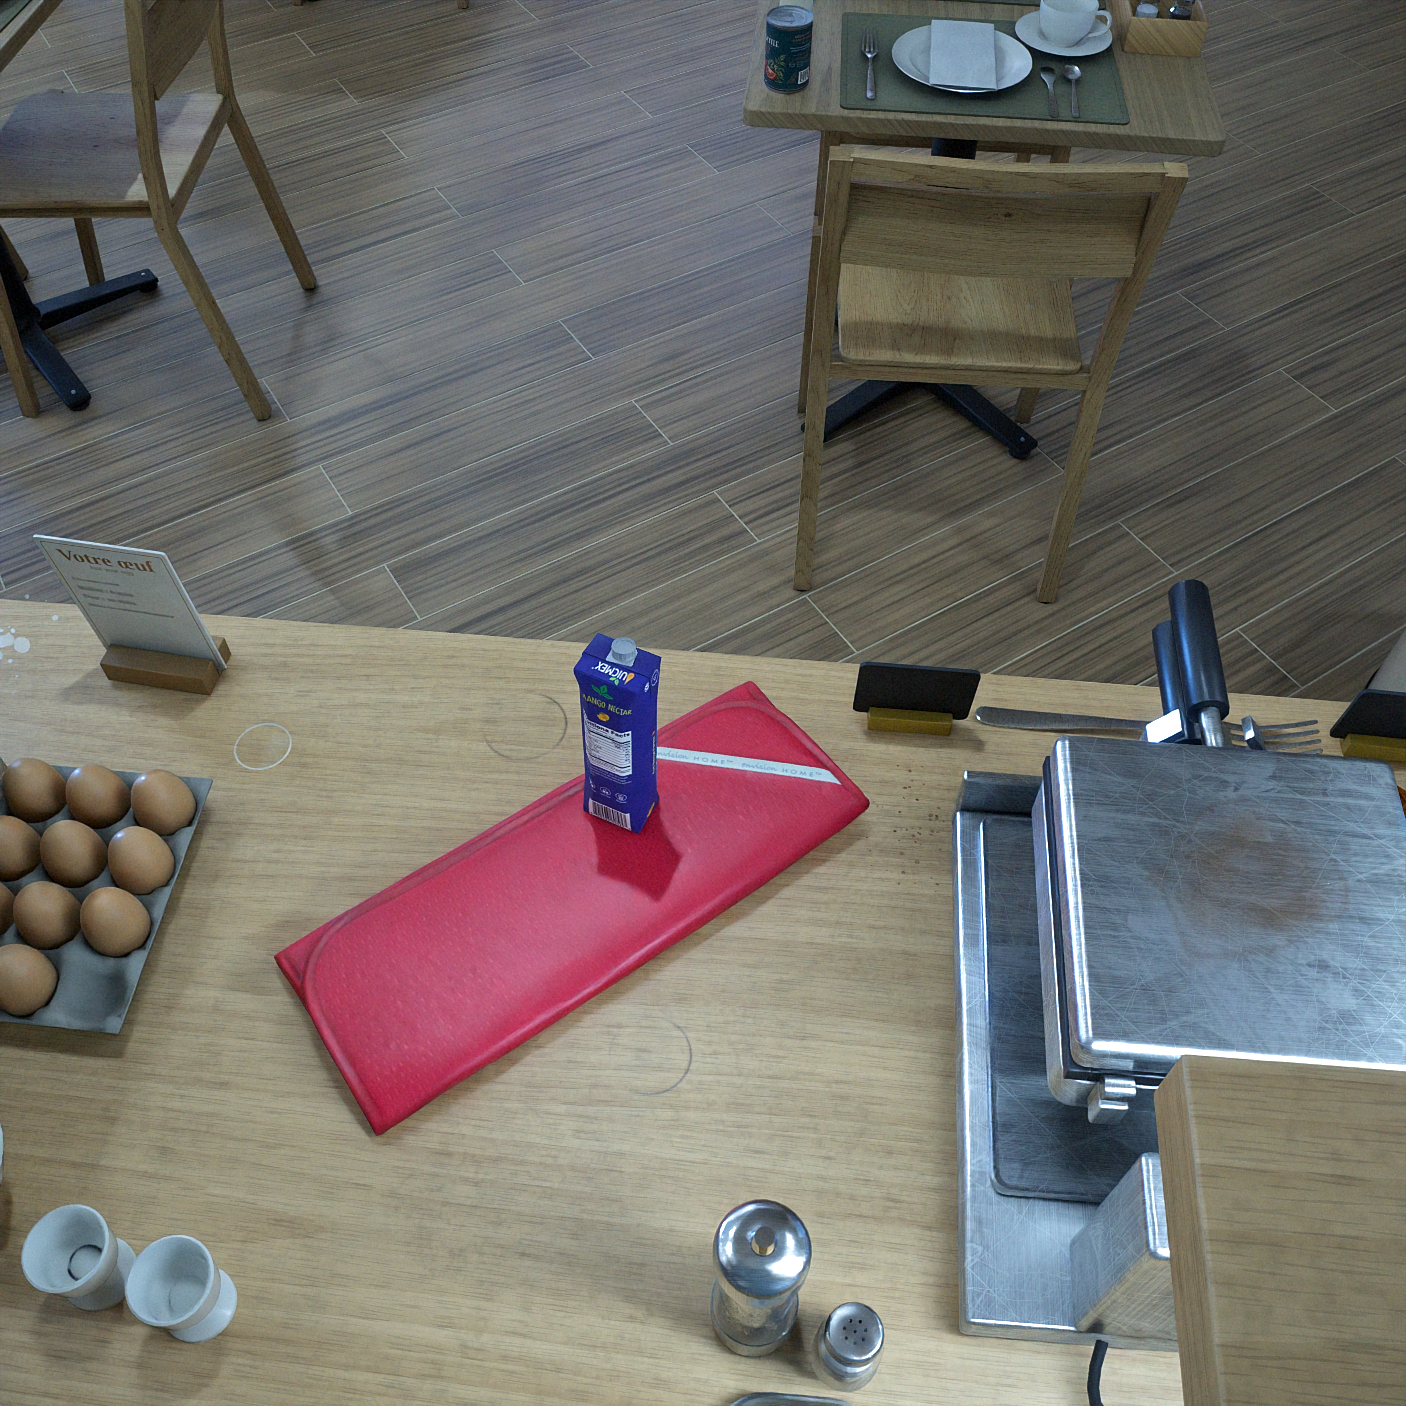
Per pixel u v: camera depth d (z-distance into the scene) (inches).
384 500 97.47
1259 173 125.65
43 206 89.70
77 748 40.57
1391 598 92.37
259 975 36.03
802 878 38.02
